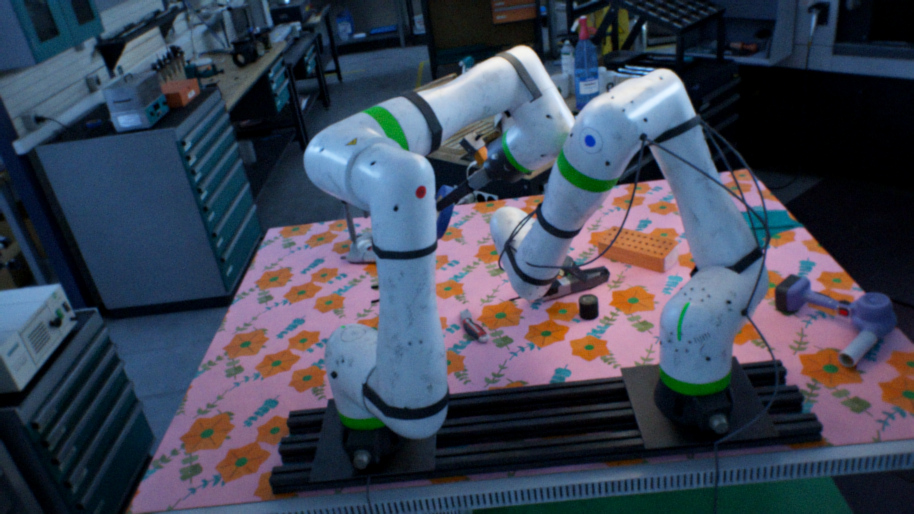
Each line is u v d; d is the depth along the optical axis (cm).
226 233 391.1
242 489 149.1
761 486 209.3
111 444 258.1
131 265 378.0
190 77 424.0
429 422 125.0
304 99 649.8
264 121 621.2
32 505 218.1
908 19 444.8
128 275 381.0
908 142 377.6
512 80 139.0
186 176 353.5
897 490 227.4
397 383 121.3
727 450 140.2
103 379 258.7
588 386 156.0
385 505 141.9
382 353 121.4
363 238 237.4
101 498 249.0
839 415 144.1
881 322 158.6
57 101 383.6
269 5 643.5
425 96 131.0
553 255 151.7
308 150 123.2
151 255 375.1
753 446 139.5
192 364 347.3
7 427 215.4
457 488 141.6
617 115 125.5
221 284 383.5
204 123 373.3
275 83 535.9
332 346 139.3
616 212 234.5
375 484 145.2
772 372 152.1
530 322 187.0
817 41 388.0
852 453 135.7
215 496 148.4
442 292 206.1
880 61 369.7
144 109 344.3
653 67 390.9
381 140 116.7
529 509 213.6
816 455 136.5
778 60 390.9
